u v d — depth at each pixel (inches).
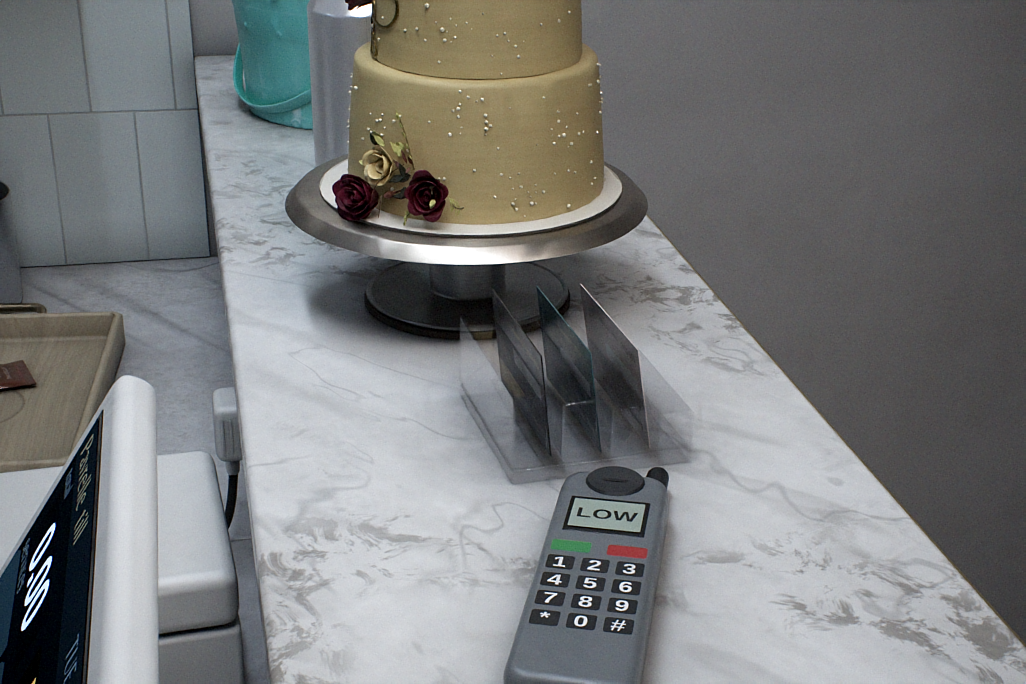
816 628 24.83
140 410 24.27
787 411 31.76
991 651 24.38
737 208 65.09
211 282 58.61
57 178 58.53
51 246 59.53
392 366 33.54
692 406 31.92
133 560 20.31
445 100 32.47
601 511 26.12
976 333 69.99
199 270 59.70
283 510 27.98
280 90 49.27
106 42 56.87
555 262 39.24
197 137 58.91
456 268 35.75
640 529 25.61
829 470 29.53
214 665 32.17
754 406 31.95
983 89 65.13
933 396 70.93
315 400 32.01
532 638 22.86
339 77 39.48
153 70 57.60
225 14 57.67
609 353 30.65
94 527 21.73
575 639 22.85
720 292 66.56
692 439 30.60
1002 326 70.11
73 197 58.93
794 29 62.36
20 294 56.27
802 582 26.02
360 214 33.50
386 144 33.41
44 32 56.33
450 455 29.90
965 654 24.29
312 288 37.51
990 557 75.37
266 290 37.36
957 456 72.56
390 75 32.96
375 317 35.85
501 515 27.87
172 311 56.07
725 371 33.47
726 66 62.42
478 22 32.11
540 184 33.37
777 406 31.96
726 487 28.88
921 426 71.48
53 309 56.11
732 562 26.55
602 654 22.52
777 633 24.69
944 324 69.47
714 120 63.26
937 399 71.04
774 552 26.86
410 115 32.85
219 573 31.51
